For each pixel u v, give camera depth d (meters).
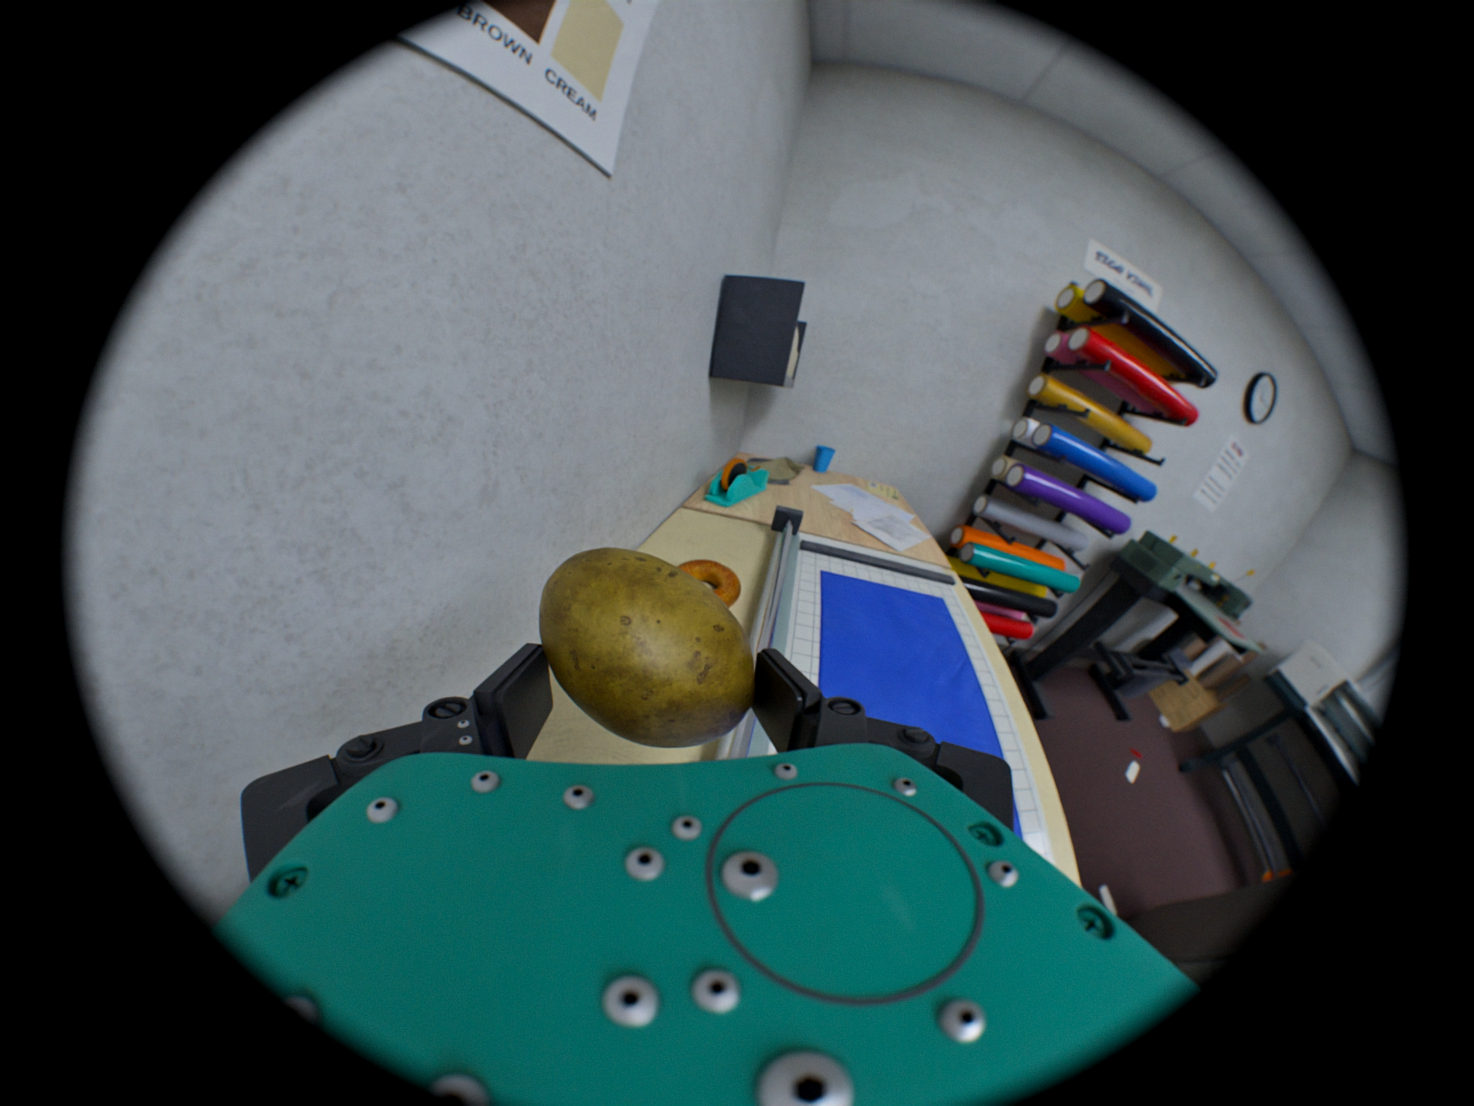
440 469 0.142
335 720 0.082
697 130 0.139
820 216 0.549
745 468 0.696
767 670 0.101
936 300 0.640
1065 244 0.348
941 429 0.903
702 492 0.727
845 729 0.062
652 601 0.086
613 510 0.389
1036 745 0.236
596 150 0.090
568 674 0.077
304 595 0.072
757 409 1.029
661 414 0.431
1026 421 0.690
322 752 0.069
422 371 0.105
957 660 0.334
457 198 0.056
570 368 0.220
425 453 0.128
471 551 0.185
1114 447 0.642
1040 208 0.301
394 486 0.115
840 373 0.882
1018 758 0.210
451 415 0.136
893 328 0.740
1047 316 0.534
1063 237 0.334
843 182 0.451
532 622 0.276
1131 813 0.499
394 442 0.106
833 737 0.059
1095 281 0.302
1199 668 0.784
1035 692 1.138
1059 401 0.598
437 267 0.077
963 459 0.942
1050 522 0.847
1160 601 0.632
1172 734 0.783
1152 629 1.046
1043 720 1.060
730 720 0.093
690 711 0.080
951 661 0.332
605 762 0.210
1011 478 0.737
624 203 0.154
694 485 0.724
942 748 0.059
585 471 0.303
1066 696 1.185
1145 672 0.697
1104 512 0.634
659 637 0.080
